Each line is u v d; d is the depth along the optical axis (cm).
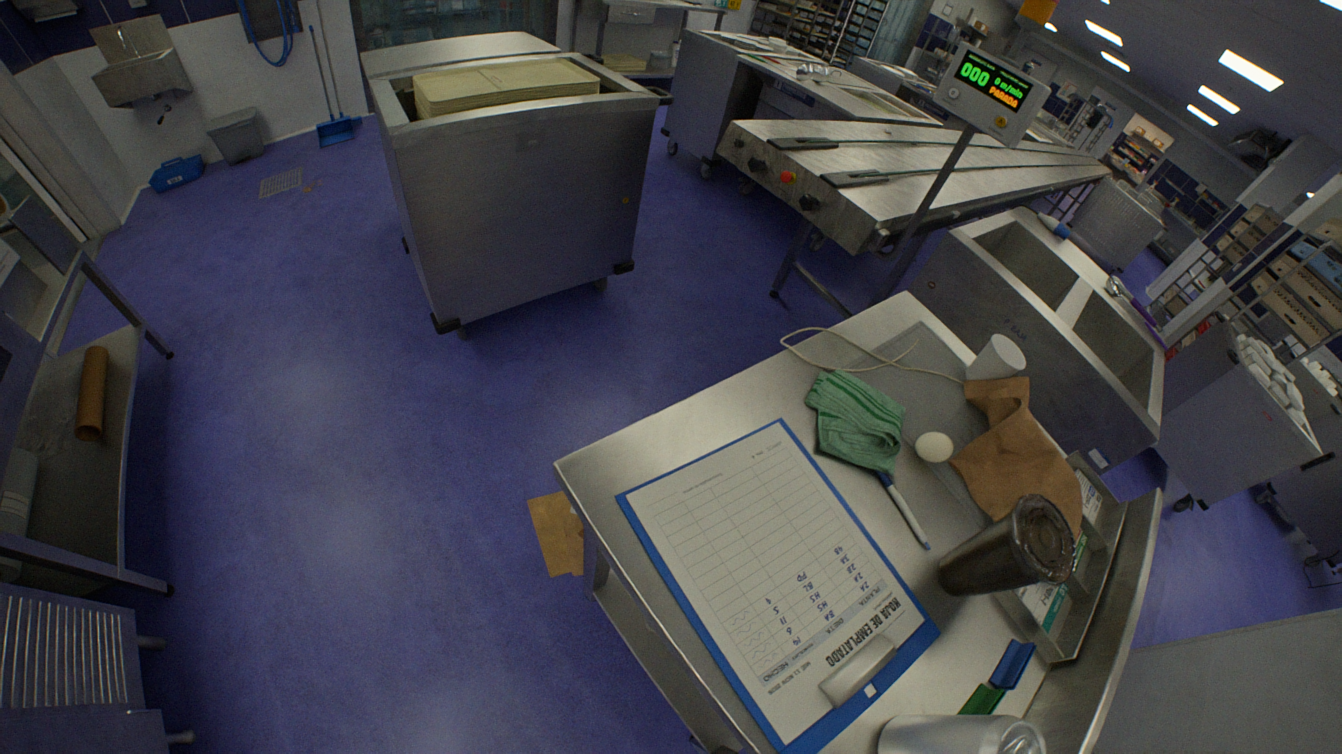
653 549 41.8
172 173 189.5
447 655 98.6
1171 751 51.9
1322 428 175.4
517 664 101.6
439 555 114.6
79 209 137.0
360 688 86.7
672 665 88.7
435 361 153.8
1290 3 97.8
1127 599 36.3
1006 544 34.8
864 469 52.2
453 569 113.2
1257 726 40.8
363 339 152.9
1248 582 155.4
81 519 67.6
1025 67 910.5
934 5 499.0
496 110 97.3
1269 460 127.9
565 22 309.7
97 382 85.7
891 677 36.8
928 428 58.1
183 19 142.3
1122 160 810.6
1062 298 105.8
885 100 208.4
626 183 141.1
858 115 154.7
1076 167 296.5
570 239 146.6
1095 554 48.7
